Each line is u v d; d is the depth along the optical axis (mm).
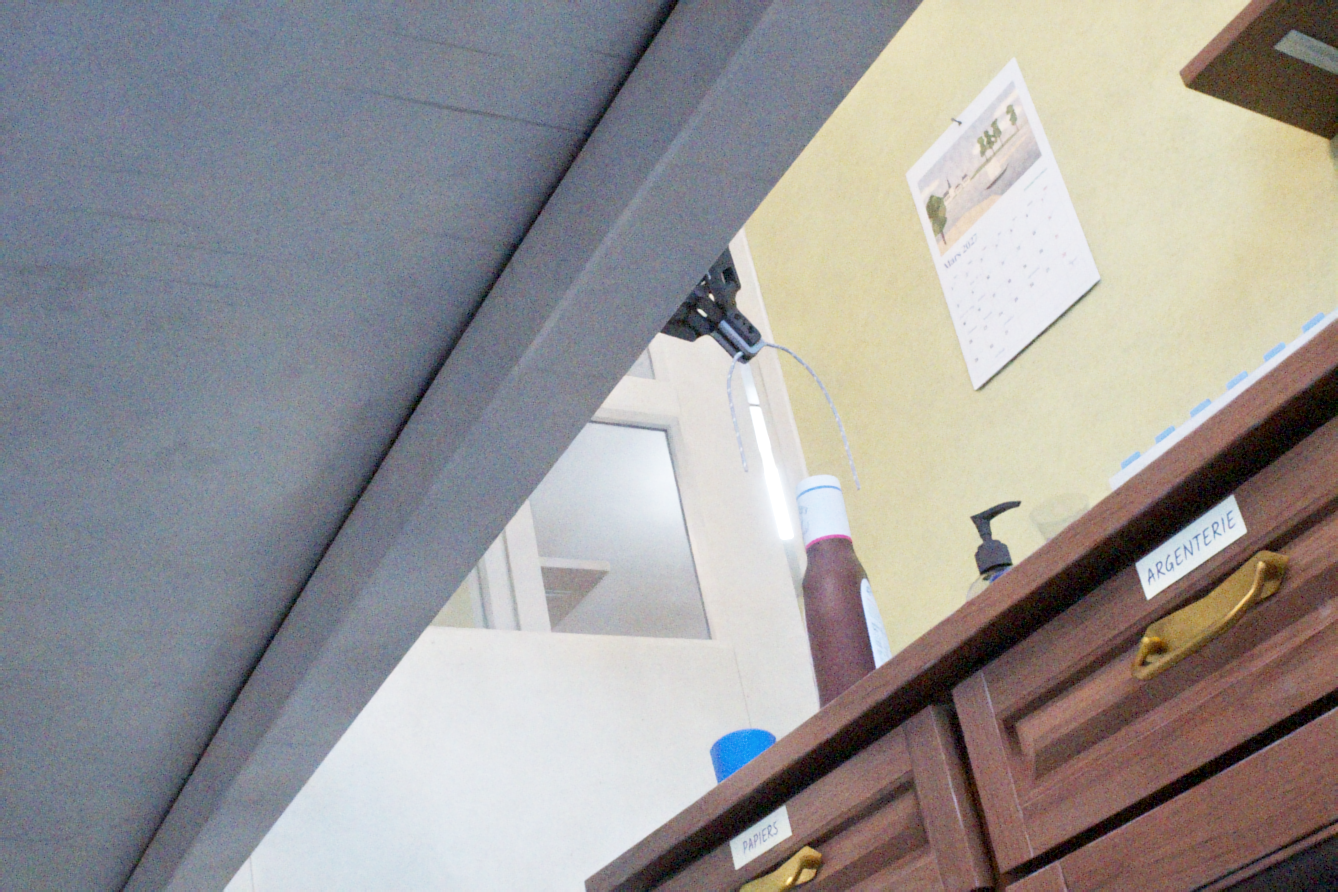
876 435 1932
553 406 509
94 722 744
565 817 1703
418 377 550
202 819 788
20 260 454
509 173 468
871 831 1181
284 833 1538
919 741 1140
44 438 535
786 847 1263
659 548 4794
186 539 613
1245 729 896
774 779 1260
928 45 1908
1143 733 963
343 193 460
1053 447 1674
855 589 1333
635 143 431
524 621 2807
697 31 406
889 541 1894
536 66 432
